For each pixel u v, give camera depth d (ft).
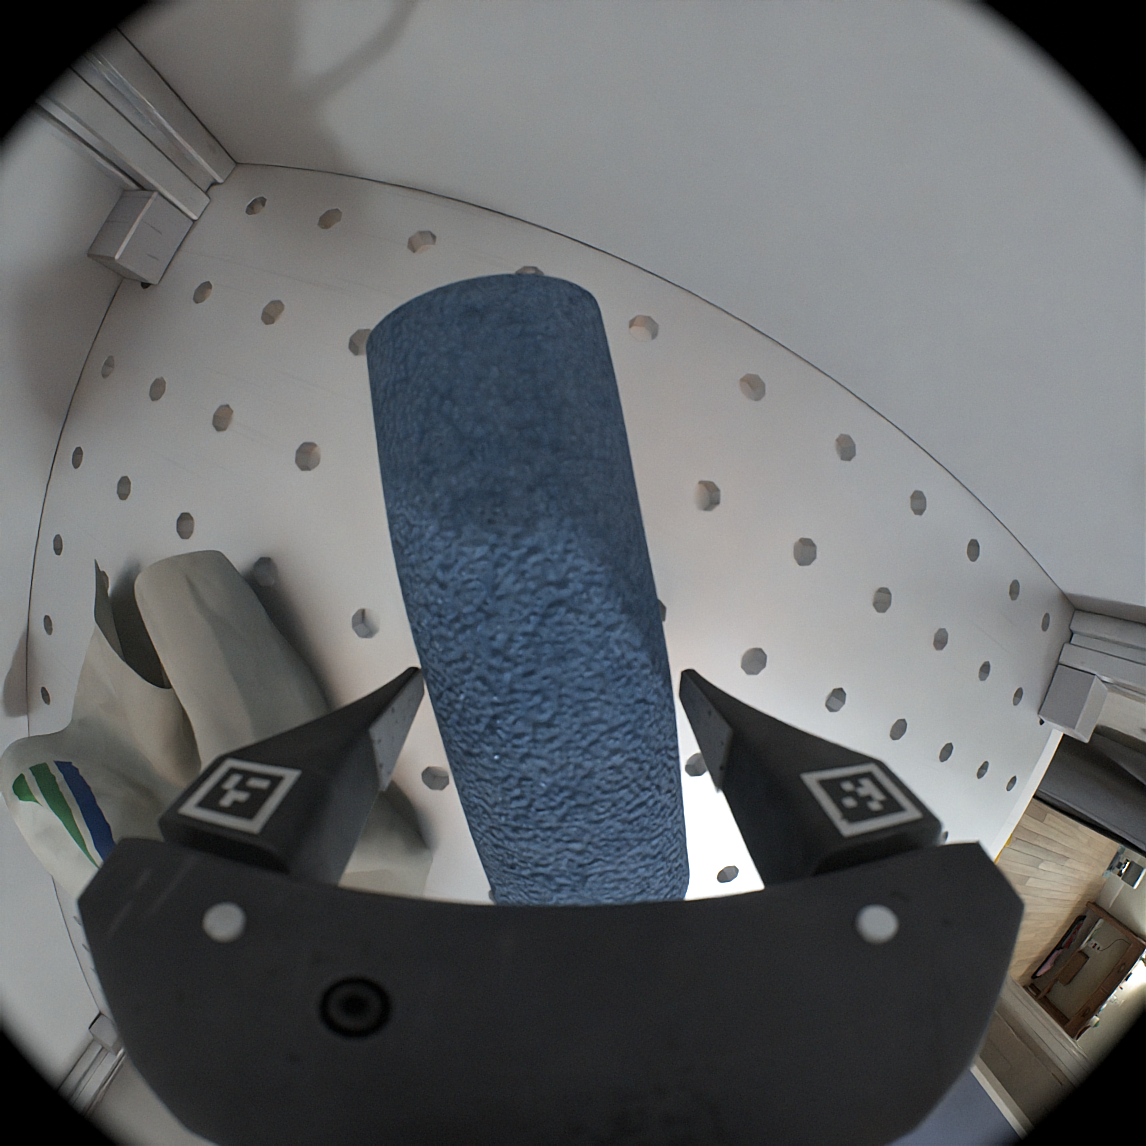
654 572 0.603
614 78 0.249
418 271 0.538
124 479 0.552
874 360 0.482
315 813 0.234
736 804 0.316
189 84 0.253
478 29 0.214
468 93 0.305
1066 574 0.587
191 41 0.171
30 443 0.450
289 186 0.500
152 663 0.580
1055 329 0.236
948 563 0.627
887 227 0.280
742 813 0.303
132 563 0.559
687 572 0.605
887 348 0.444
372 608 0.590
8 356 0.328
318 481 0.566
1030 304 0.238
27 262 0.274
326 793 0.251
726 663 0.623
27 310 0.324
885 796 0.227
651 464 0.586
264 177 0.492
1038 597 0.651
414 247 0.558
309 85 0.297
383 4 0.180
